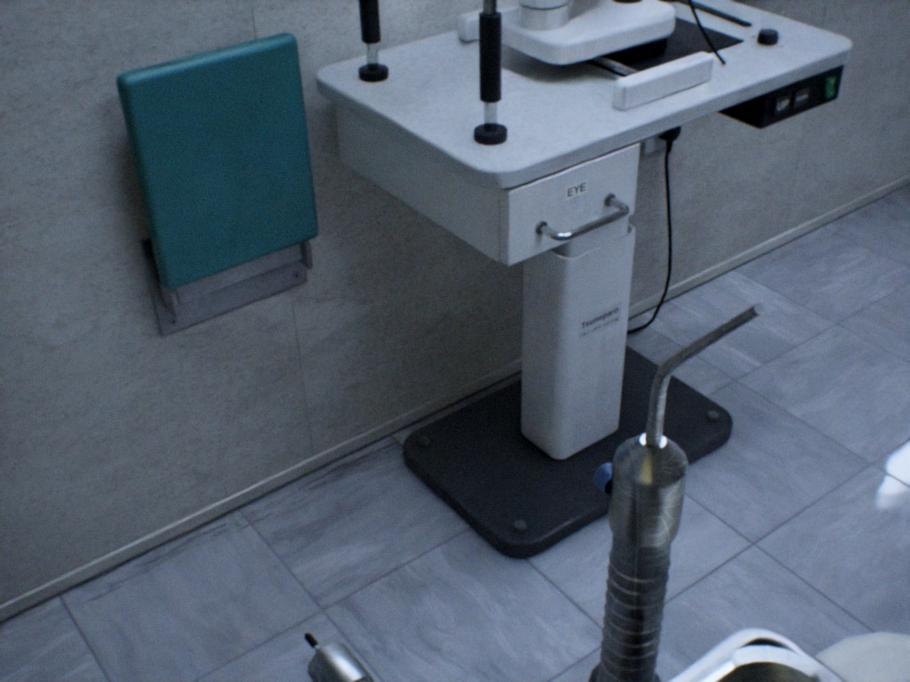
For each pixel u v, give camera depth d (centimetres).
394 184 140.4
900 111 249.2
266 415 172.4
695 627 155.3
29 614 159.3
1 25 120.1
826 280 231.1
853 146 243.7
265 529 172.9
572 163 124.2
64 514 157.1
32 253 135.0
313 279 165.1
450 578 163.7
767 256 239.7
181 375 158.2
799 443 187.9
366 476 182.9
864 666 35.2
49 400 146.5
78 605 160.6
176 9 131.7
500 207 122.7
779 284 230.2
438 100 135.0
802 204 242.0
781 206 237.1
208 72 130.6
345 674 26.8
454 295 186.1
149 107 128.1
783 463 183.7
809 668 29.4
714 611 157.6
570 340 165.4
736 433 190.4
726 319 219.7
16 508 151.4
